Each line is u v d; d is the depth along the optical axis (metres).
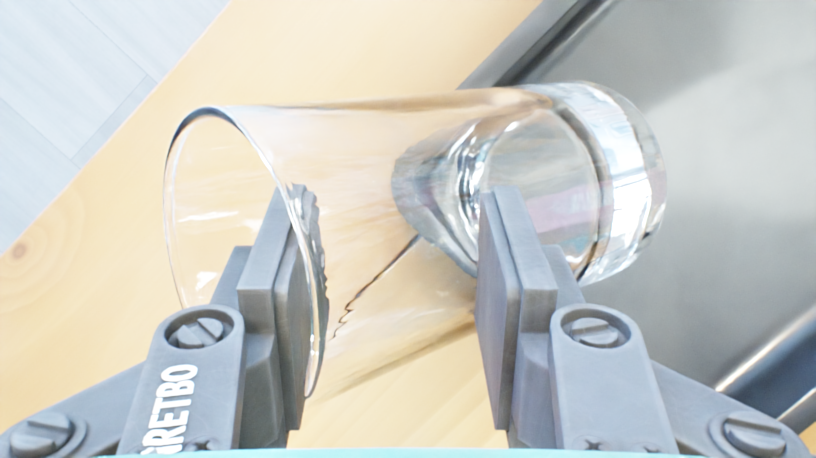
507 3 0.266
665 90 0.263
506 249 0.112
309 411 0.287
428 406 0.284
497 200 0.126
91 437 0.085
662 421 0.080
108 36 1.047
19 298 0.289
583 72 0.264
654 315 0.271
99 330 0.289
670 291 0.270
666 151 0.265
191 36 1.040
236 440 0.081
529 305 0.101
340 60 0.272
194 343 0.093
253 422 0.101
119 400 0.091
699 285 0.269
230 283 0.116
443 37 0.269
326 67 0.273
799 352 0.262
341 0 0.270
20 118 1.067
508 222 0.118
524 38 0.238
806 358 0.257
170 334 0.097
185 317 0.099
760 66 0.260
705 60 0.261
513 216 0.120
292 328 0.107
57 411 0.089
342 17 0.270
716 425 0.086
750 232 0.266
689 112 0.263
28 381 0.292
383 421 0.286
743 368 0.270
